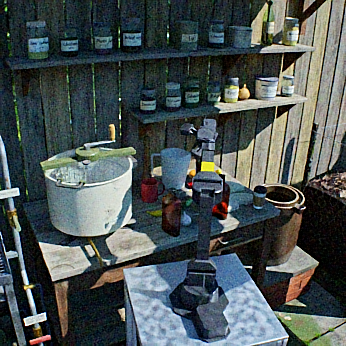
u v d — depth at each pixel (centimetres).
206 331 127.7
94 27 181.6
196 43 192.2
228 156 251.7
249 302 146.2
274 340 130.4
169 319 137.5
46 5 167.7
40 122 187.0
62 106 189.2
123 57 172.5
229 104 217.4
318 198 274.1
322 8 241.6
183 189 213.6
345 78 277.3
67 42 164.1
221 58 220.9
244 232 195.0
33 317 152.4
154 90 193.3
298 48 217.8
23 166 193.1
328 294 257.1
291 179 290.3
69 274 151.8
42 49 159.8
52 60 160.2
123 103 203.9
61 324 162.2
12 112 178.7
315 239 283.3
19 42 168.5
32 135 187.6
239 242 196.2
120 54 175.5
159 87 210.0
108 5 180.5
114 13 183.4
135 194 207.1
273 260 239.6
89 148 163.8
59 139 195.0
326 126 286.1
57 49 177.6
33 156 191.8
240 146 253.2
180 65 210.7
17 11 163.0
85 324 198.0
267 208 198.5
